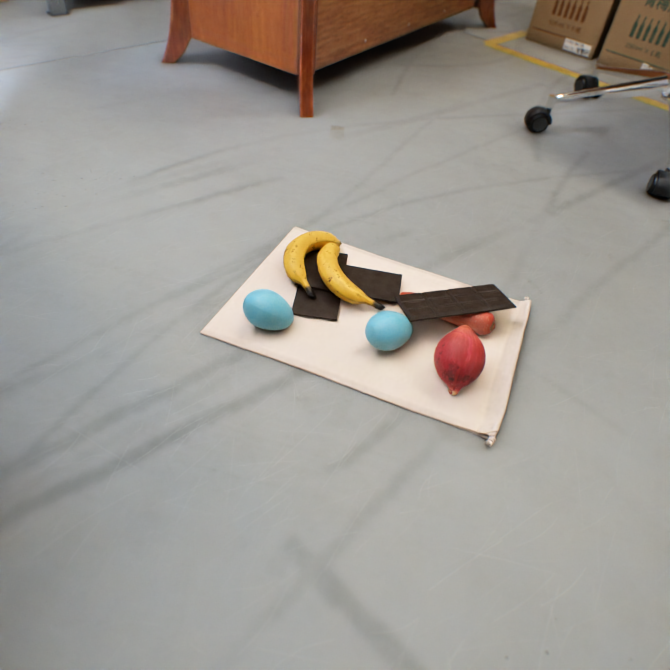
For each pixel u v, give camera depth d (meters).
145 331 0.799
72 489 0.614
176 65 1.566
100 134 1.228
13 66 1.470
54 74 1.452
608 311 0.915
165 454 0.655
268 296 0.781
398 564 0.582
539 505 0.645
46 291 0.844
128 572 0.555
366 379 0.759
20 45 1.586
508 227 1.080
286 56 1.379
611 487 0.671
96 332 0.790
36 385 0.714
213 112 1.358
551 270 0.987
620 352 0.845
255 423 0.698
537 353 0.830
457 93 1.578
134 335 0.792
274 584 0.558
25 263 0.888
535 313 0.897
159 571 0.558
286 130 1.316
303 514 0.614
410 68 1.700
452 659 0.521
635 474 0.687
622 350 0.849
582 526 0.630
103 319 0.810
